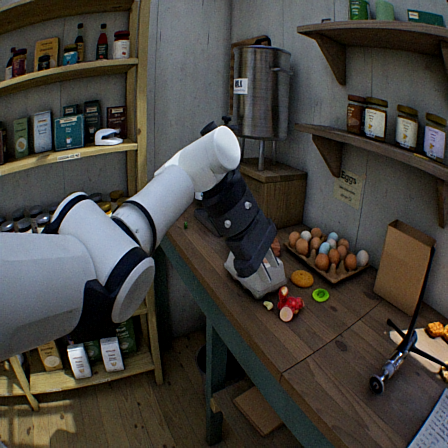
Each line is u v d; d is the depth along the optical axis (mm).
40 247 203
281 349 555
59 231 281
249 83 953
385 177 763
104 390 1405
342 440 349
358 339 560
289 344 567
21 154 1009
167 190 396
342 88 857
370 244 852
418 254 571
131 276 272
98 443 1087
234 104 1043
